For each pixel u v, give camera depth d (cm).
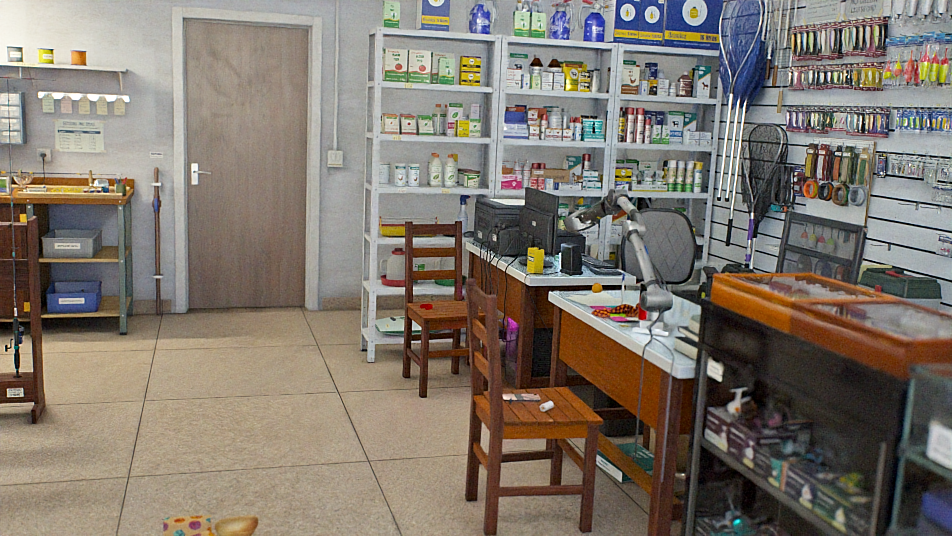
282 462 400.0
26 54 607.8
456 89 544.4
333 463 401.4
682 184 600.3
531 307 460.8
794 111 516.9
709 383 302.5
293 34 663.5
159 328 618.3
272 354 568.2
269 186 678.0
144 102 633.5
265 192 678.0
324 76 664.4
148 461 394.4
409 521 349.0
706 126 620.7
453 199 708.3
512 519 354.7
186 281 670.7
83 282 628.1
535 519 355.6
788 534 307.6
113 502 353.6
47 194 567.1
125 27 621.7
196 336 602.3
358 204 688.2
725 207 597.2
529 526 349.4
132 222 645.4
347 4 659.9
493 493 336.9
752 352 270.9
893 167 442.9
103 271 645.9
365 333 570.4
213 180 666.1
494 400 330.4
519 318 470.6
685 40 582.7
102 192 593.9
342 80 668.5
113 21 618.9
